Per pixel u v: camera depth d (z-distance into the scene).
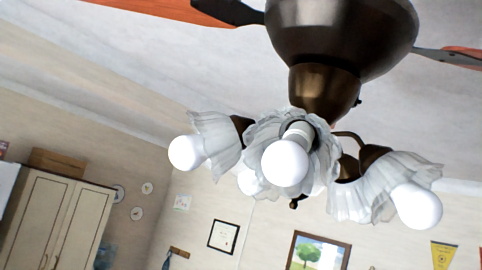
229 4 0.787
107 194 4.503
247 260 4.310
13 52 2.151
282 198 4.260
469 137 2.155
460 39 1.301
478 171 2.750
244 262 4.327
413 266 3.243
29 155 4.351
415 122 2.153
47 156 4.113
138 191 5.247
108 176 4.962
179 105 2.746
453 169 2.873
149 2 0.854
